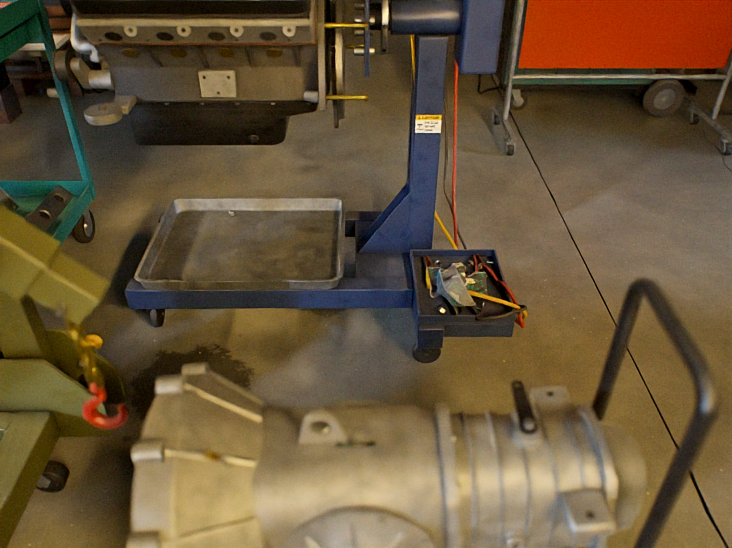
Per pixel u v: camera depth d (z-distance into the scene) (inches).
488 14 60.76
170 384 38.59
